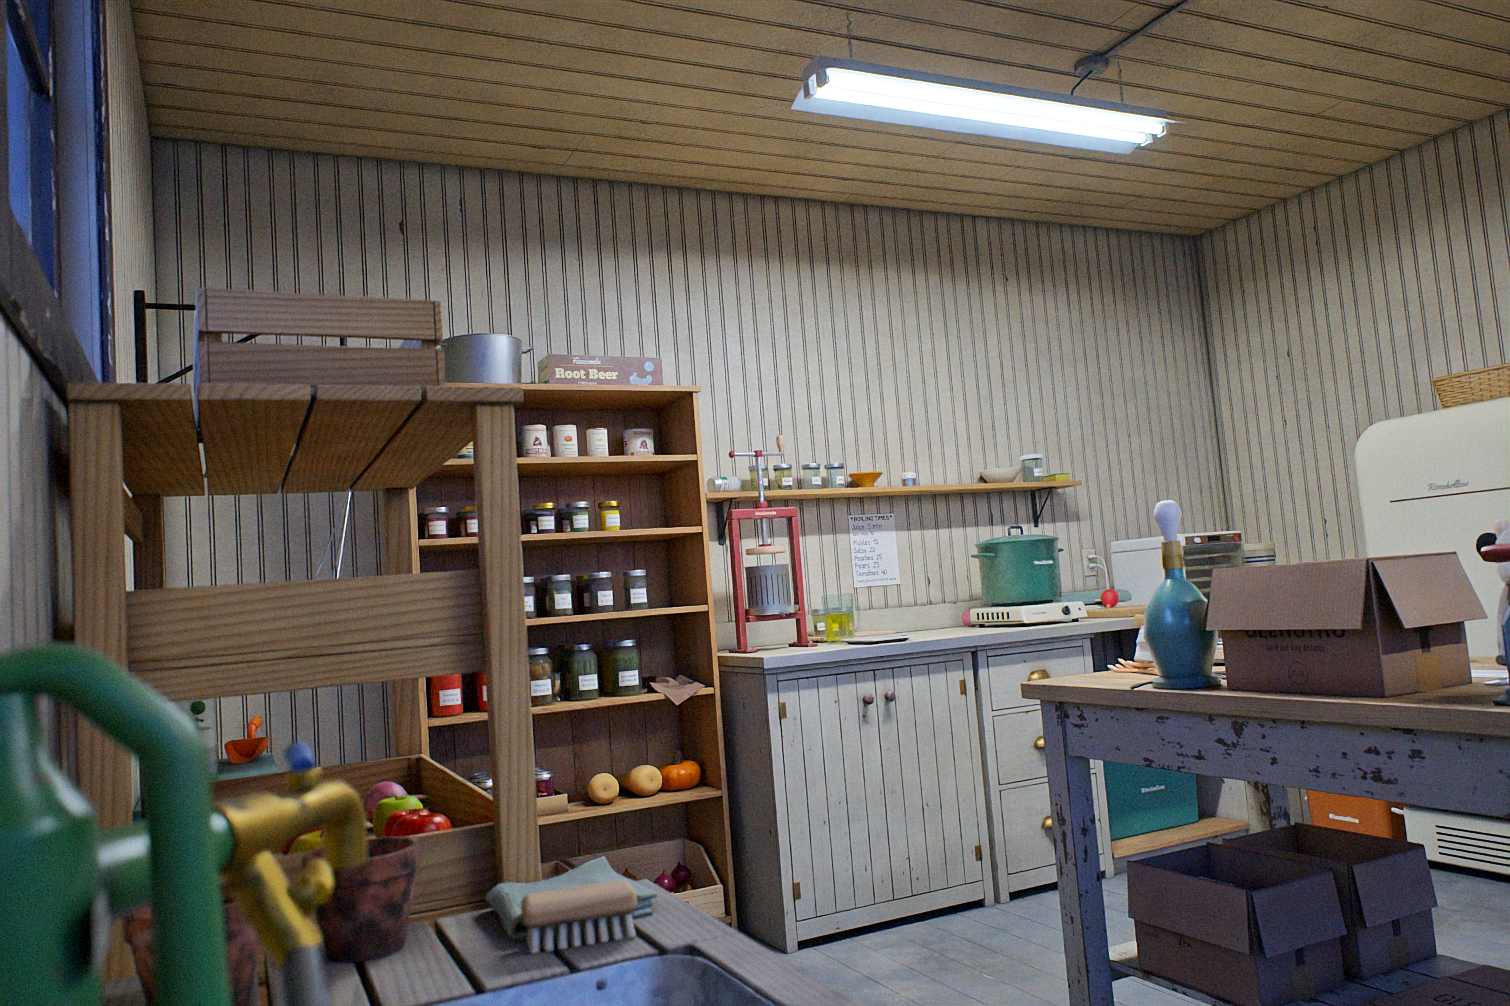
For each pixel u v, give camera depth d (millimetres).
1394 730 1791
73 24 1737
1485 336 4112
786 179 4159
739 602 3734
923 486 4280
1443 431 3581
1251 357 5048
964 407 4620
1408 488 3687
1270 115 3910
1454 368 4218
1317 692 1947
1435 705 1711
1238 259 5091
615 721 3814
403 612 1292
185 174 3444
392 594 1289
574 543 3760
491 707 1295
